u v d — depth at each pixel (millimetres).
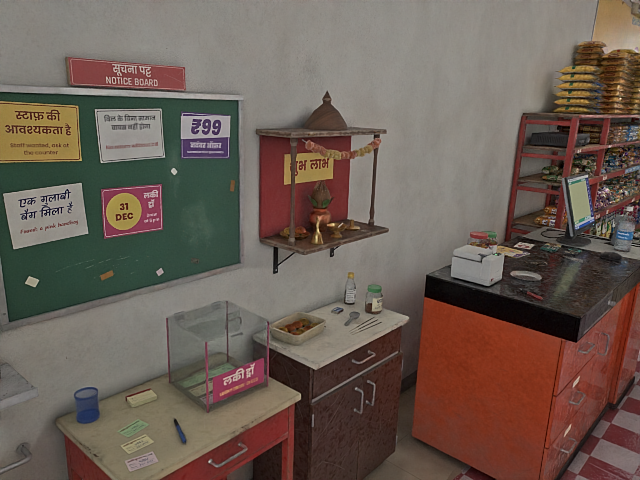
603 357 2806
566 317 2143
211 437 1528
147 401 1688
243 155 1916
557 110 3910
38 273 1468
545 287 2429
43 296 1491
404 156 2744
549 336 2204
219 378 1646
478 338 2425
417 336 3263
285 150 2075
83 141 1486
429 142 2902
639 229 6273
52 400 1587
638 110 4991
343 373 2126
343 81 2270
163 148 1675
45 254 1472
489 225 3738
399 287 2979
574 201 3148
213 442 1510
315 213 2175
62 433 1633
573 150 3584
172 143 1697
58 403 1603
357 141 2426
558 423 2351
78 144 1476
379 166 2596
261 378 1775
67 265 1524
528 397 2314
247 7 1822
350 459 2274
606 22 4687
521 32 3480
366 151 2132
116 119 1543
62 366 1588
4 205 1371
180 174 1742
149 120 1621
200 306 1933
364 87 2384
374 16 2336
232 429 1567
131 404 1661
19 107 1350
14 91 1329
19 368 1496
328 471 2162
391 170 2681
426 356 2636
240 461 1635
